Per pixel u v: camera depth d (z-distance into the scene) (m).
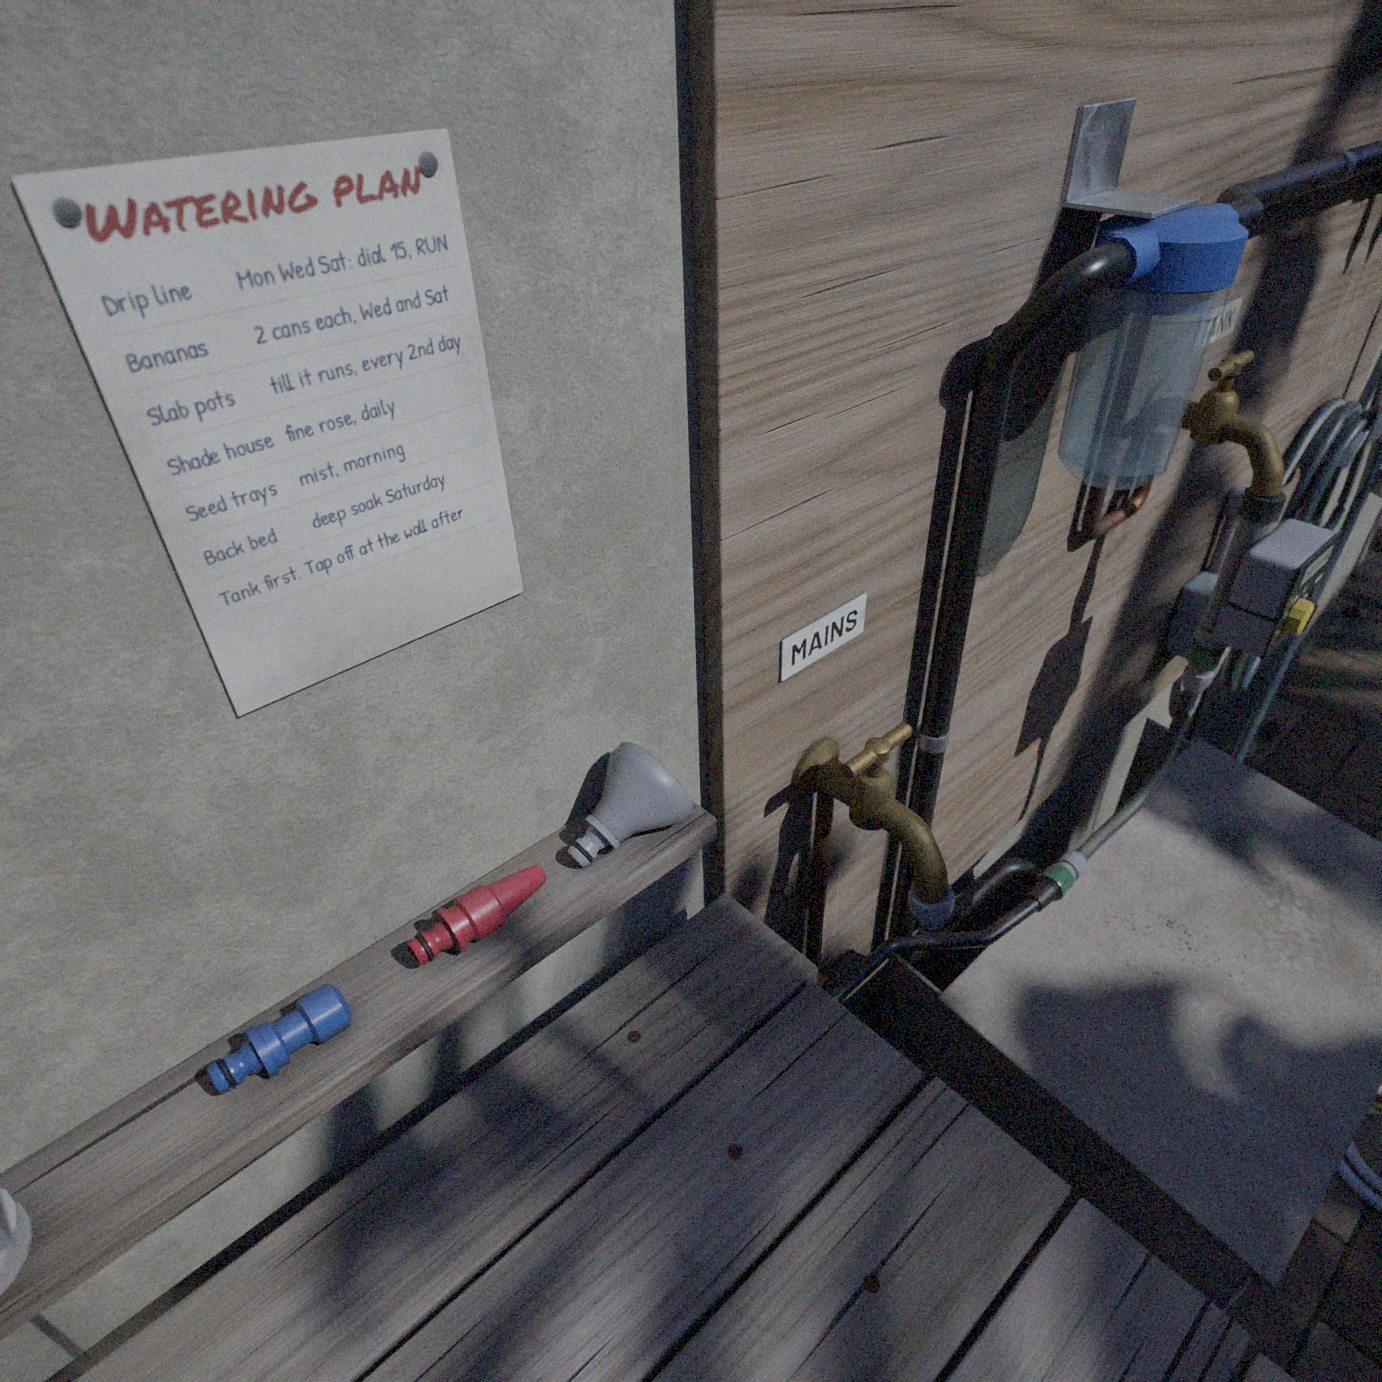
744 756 0.670
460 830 0.531
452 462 0.421
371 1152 0.604
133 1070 0.449
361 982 0.498
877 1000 1.177
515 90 0.370
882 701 0.782
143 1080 0.455
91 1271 0.400
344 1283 0.498
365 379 0.377
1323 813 1.181
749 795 0.699
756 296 0.482
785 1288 0.492
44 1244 0.396
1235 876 1.096
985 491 0.677
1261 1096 0.897
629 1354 0.470
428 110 0.351
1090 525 0.884
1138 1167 0.840
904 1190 0.531
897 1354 0.467
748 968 0.653
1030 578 0.882
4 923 0.375
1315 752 2.006
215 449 0.349
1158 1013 0.956
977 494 0.678
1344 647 2.314
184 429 0.339
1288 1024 0.956
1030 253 0.636
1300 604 0.861
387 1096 0.590
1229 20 0.687
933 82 0.503
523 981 0.637
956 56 0.506
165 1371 0.467
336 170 0.336
